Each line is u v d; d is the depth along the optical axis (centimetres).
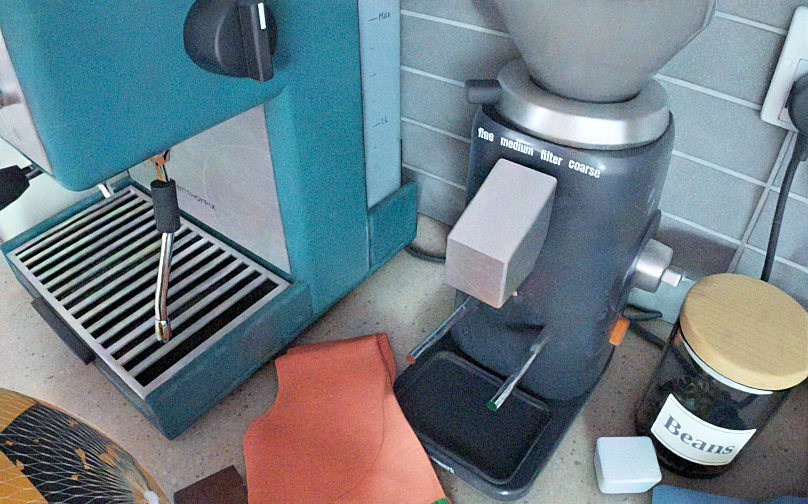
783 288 38.0
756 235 37.4
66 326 40.0
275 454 35.3
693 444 32.6
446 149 51.8
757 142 34.2
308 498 33.2
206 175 42.7
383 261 50.1
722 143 35.8
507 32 41.6
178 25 24.9
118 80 23.6
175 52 25.4
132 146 25.6
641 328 45.2
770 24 30.0
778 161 33.9
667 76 35.9
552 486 35.0
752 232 37.5
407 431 35.5
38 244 46.4
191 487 32.9
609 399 40.4
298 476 34.3
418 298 48.8
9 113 23.7
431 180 55.2
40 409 19.5
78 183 24.2
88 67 22.2
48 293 41.5
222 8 24.1
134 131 25.3
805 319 30.3
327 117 36.4
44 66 20.6
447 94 48.4
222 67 25.2
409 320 46.8
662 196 40.8
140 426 38.1
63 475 16.7
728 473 35.1
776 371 27.3
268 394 40.8
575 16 29.8
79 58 21.6
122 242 46.7
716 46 32.8
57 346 43.7
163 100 26.0
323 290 44.1
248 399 40.4
